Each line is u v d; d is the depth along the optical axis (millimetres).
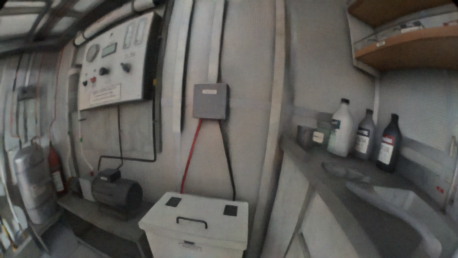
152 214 621
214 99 635
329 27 461
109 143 816
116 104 692
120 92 605
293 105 656
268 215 882
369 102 574
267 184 755
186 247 586
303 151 399
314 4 412
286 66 594
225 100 633
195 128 753
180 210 675
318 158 455
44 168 665
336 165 333
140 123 749
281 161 761
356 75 538
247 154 771
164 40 574
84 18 354
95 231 1015
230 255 576
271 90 647
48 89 637
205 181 851
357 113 612
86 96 623
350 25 393
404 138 384
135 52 526
